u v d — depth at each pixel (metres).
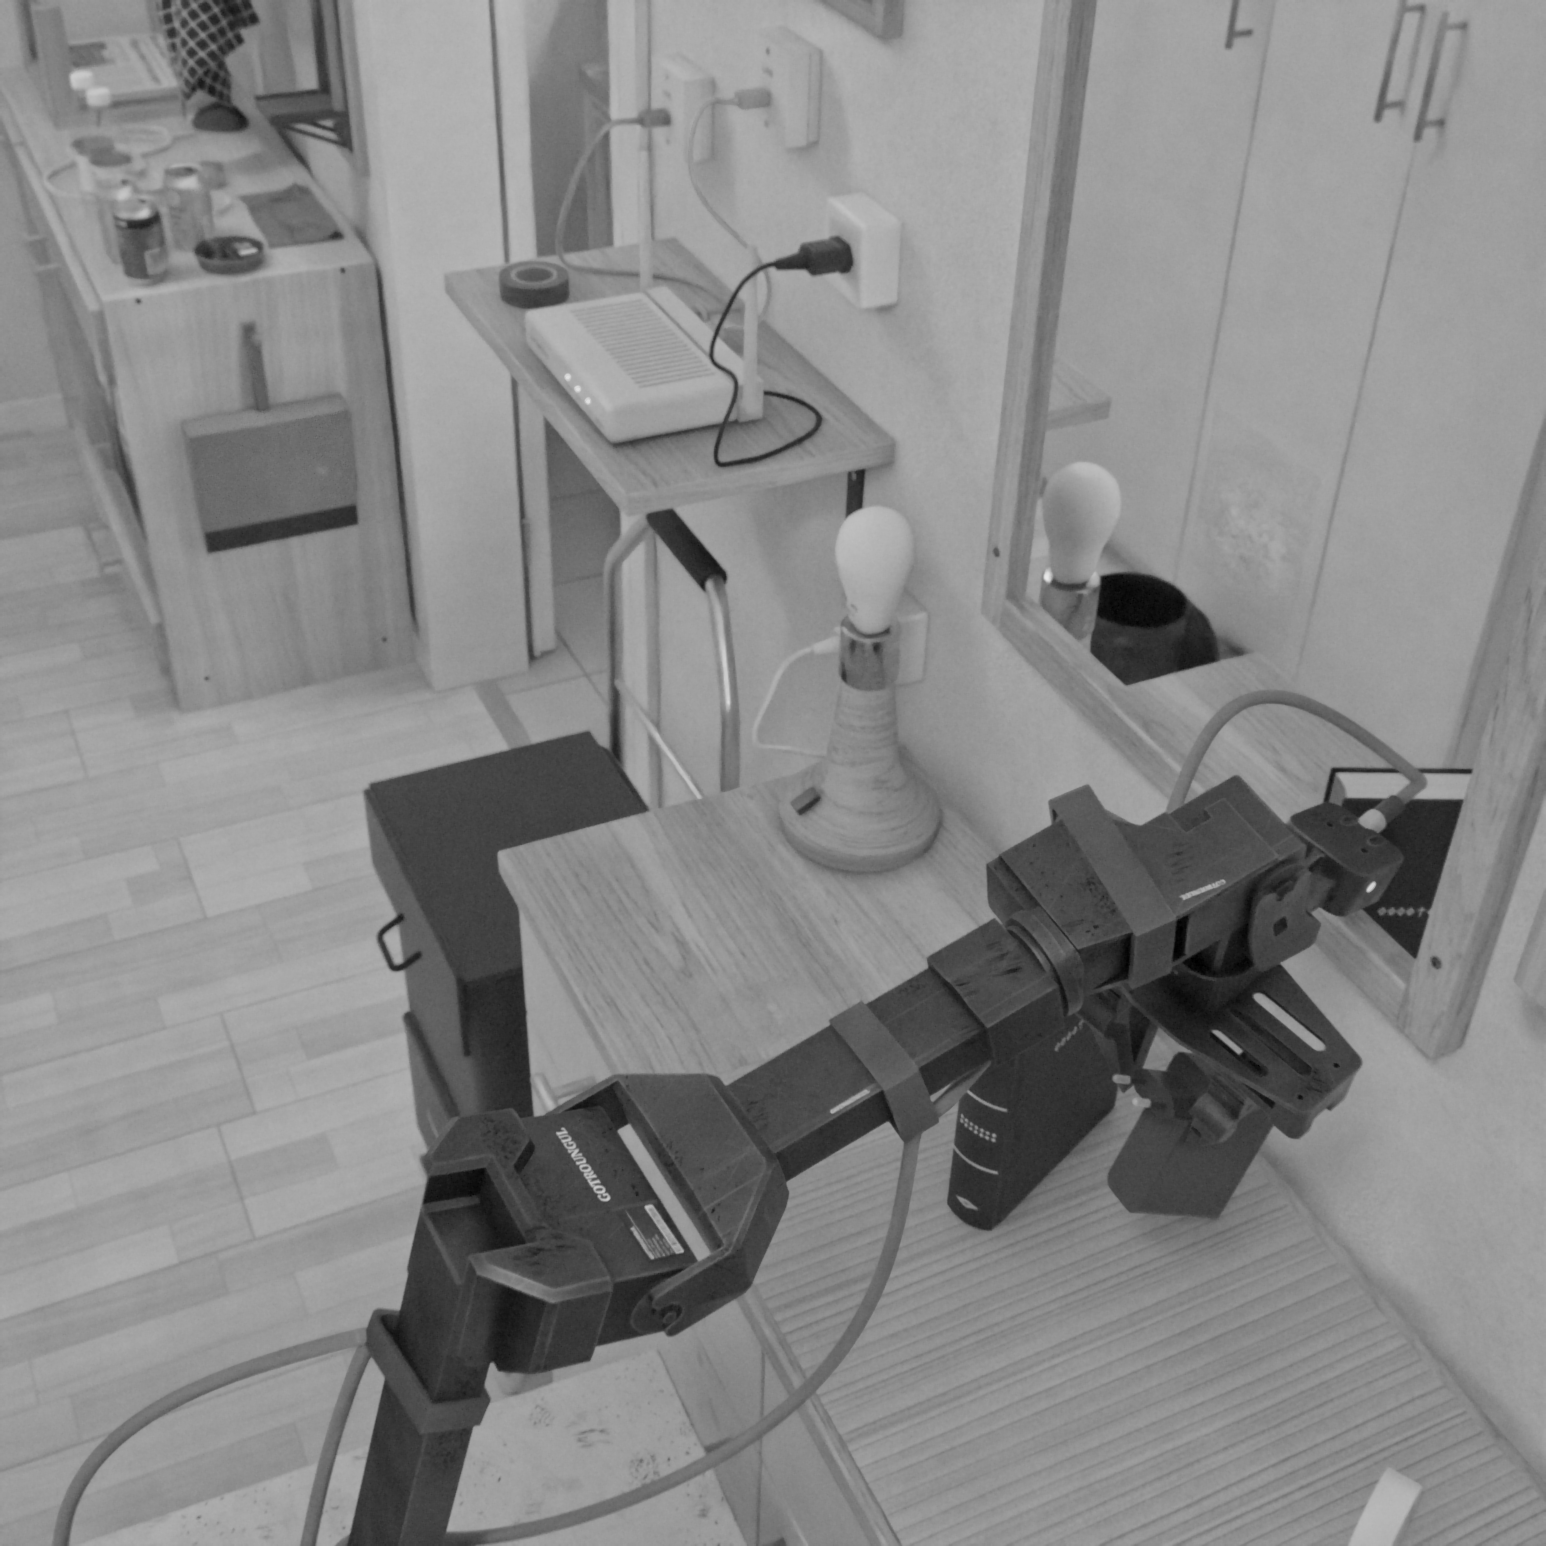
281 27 3.218
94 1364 2.231
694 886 1.481
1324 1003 1.203
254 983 2.735
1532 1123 1.055
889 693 1.455
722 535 1.945
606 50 4.055
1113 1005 0.927
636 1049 1.343
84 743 3.171
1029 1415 1.117
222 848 2.968
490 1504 1.099
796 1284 1.186
